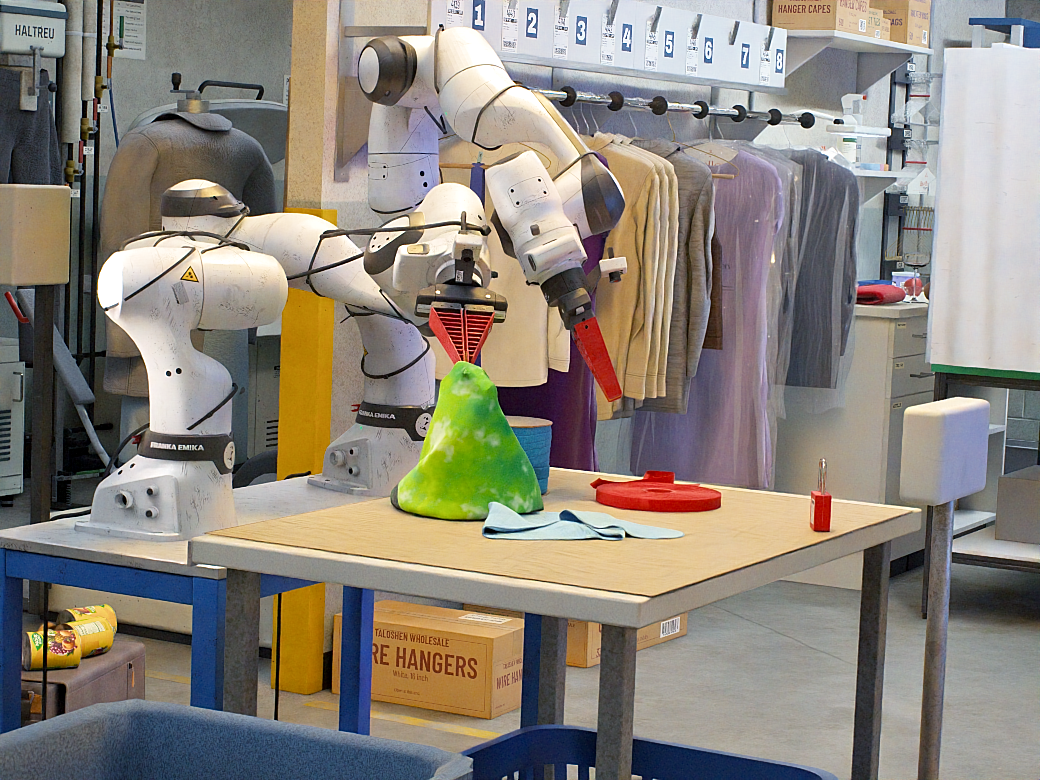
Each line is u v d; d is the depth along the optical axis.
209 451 3.041
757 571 2.594
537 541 2.671
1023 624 6.882
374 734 5.248
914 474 3.250
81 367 9.340
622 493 2.983
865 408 7.303
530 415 5.759
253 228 3.343
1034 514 6.974
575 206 3.142
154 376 3.042
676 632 6.470
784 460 7.453
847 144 8.091
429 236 3.089
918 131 9.129
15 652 3.042
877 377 7.276
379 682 5.566
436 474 2.820
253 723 2.422
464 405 2.831
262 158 6.507
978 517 8.327
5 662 3.026
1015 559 6.750
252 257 3.067
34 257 6.116
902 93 8.934
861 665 3.073
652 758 3.197
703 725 5.460
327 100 5.478
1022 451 8.433
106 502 3.071
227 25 10.008
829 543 2.785
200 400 3.032
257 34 10.206
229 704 2.636
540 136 3.260
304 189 5.512
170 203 3.331
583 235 3.172
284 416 5.579
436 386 6.029
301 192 5.517
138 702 2.483
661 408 6.203
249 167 6.457
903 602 7.166
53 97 9.056
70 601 6.287
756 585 2.595
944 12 9.286
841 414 7.344
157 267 3.002
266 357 8.995
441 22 5.440
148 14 9.529
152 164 6.097
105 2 9.278
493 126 3.262
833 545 2.798
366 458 3.509
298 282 3.297
